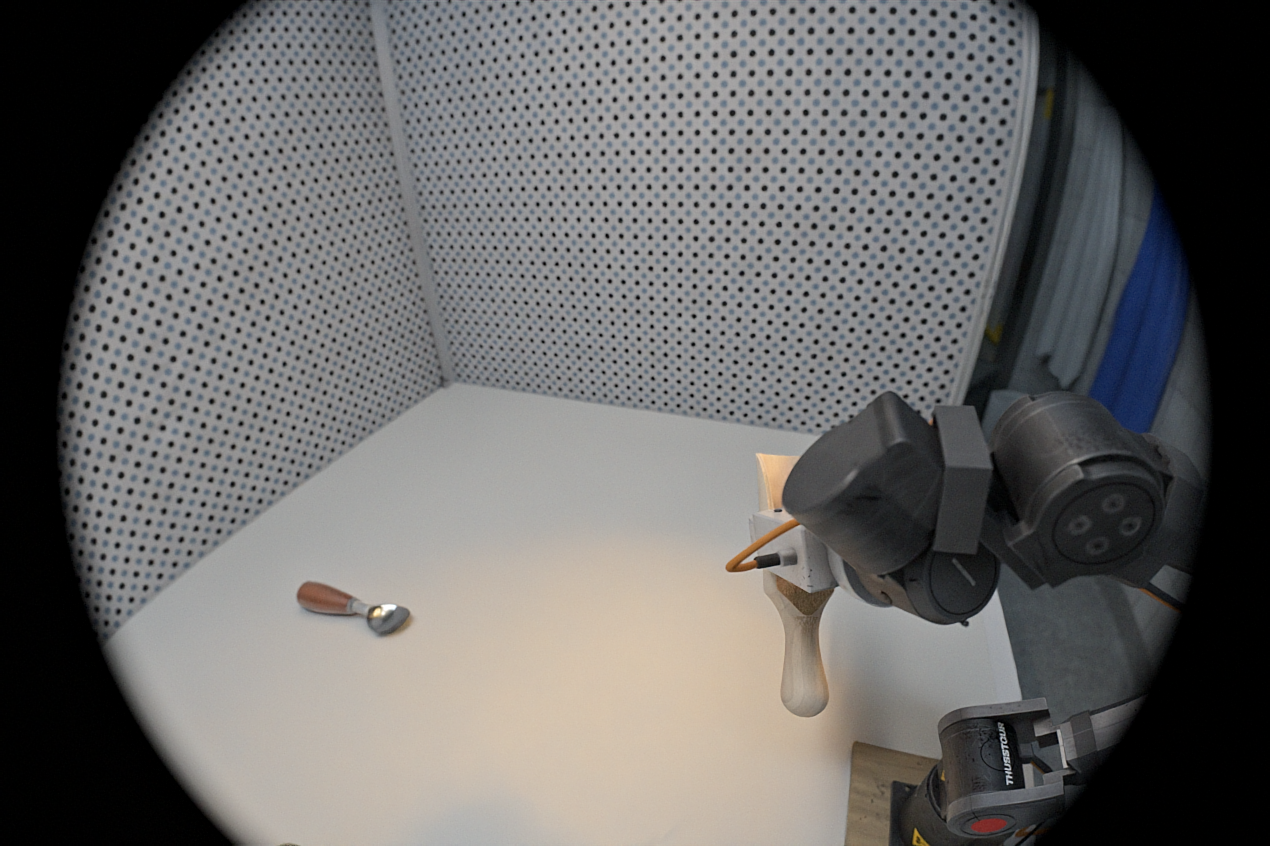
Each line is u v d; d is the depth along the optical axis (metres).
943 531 0.211
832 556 0.295
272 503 0.853
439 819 0.433
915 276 0.790
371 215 0.962
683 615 0.638
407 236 1.063
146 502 0.643
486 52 0.839
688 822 0.431
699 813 0.437
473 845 0.414
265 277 0.779
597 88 0.813
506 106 0.879
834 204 0.781
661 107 0.796
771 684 0.550
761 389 0.987
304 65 0.752
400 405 1.127
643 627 0.624
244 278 0.744
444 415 1.122
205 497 0.733
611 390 1.114
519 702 0.542
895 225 0.764
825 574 0.301
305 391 0.890
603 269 0.977
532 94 0.853
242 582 0.695
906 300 0.813
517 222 0.990
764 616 0.631
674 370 1.034
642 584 0.684
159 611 0.637
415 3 0.828
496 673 0.573
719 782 0.461
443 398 1.196
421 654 0.596
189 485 0.706
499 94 0.871
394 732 0.509
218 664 0.571
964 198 0.708
